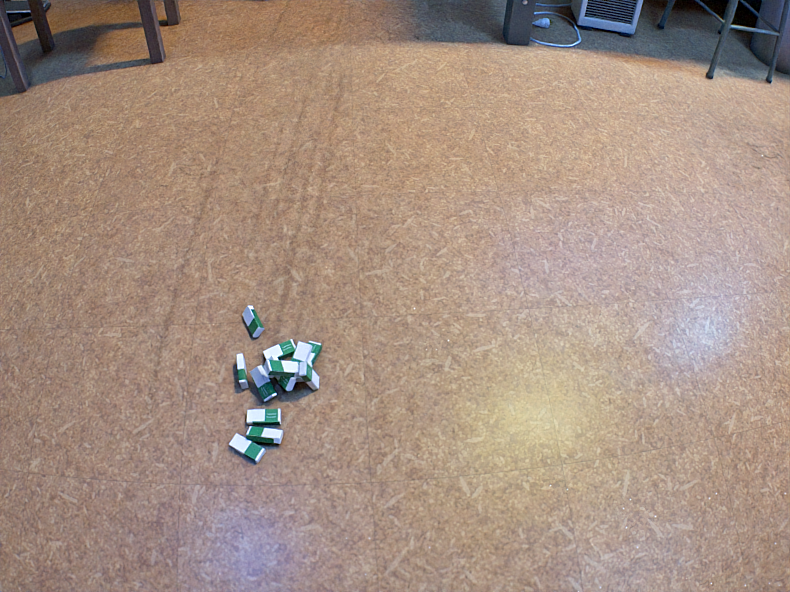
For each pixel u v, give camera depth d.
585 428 0.930
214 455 0.887
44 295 1.060
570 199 1.248
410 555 0.803
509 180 1.276
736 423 0.926
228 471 0.872
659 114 1.474
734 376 0.986
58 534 0.775
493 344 1.026
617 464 0.889
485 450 0.908
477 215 1.209
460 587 0.773
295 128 1.368
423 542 0.816
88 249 1.135
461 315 1.061
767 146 1.437
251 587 0.762
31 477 0.829
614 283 1.113
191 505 0.833
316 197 1.229
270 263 1.121
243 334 1.025
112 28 1.745
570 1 1.882
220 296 1.072
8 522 0.772
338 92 1.460
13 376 0.944
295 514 0.836
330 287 1.091
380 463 0.892
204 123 1.384
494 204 1.229
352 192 1.239
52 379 0.948
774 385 0.971
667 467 0.882
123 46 1.654
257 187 1.245
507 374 0.991
